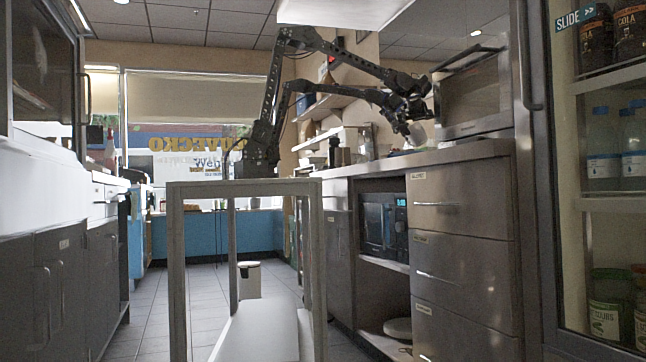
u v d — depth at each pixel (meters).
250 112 5.665
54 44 1.572
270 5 4.403
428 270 1.397
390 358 1.880
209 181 1.248
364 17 3.132
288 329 1.744
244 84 5.661
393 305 2.099
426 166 1.398
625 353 0.812
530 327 1.027
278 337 1.651
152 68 5.339
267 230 5.384
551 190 0.971
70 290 1.381
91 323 1.670
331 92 2.068
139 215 3.754
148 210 4.938
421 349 1.451
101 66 5.056
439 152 1.268
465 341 1.220
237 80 5.637
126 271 2.775
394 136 3.181
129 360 2.148
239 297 3.262
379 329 2.027
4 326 0.877
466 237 1.204
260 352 1.501
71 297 1.391
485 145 1.074
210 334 2.508
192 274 4.471
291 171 5.821
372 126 1.769
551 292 0.973
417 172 1.448
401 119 1.780
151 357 2.178
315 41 1.529
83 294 1.553
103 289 1.927
